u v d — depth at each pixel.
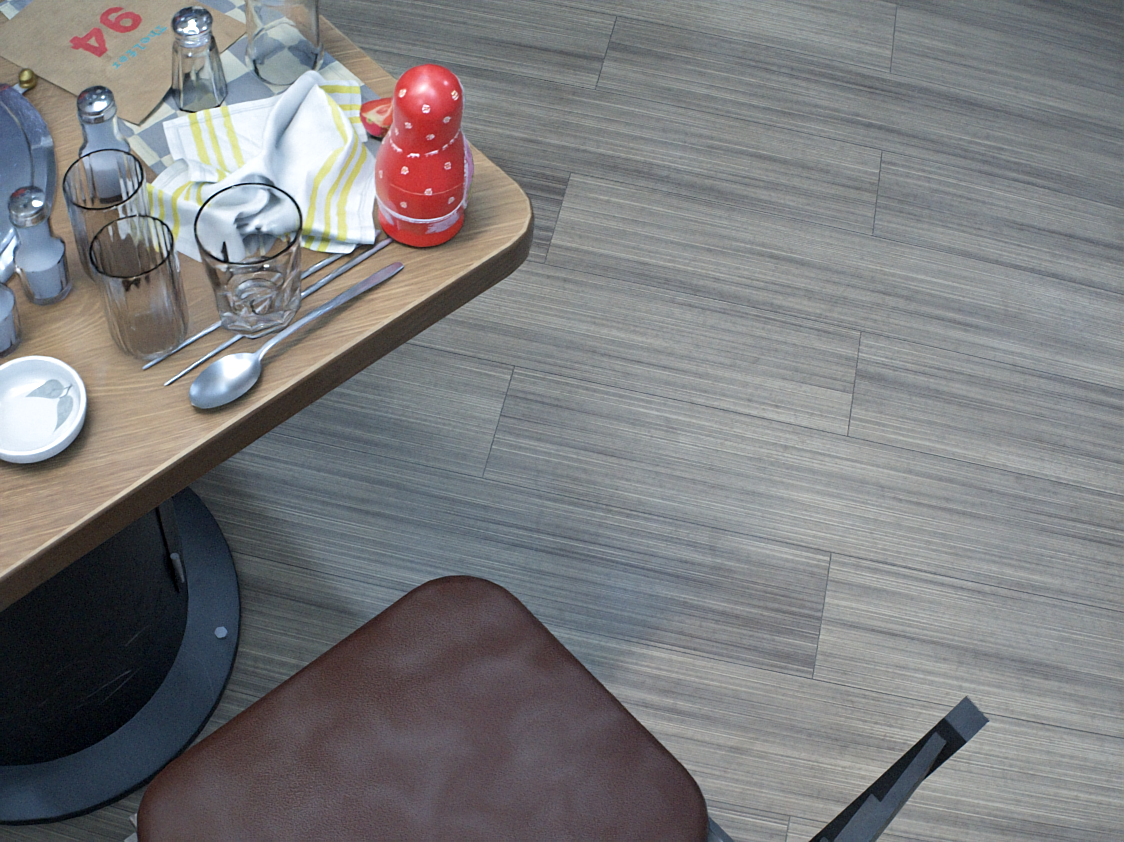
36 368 1.250
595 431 2.166
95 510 1.200
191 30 1.366
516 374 2.210
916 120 2.542
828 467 2.156
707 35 2.621
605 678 1.963
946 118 2.551
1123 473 2.179
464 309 2.268
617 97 2.524
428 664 1.447
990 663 2.002
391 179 1.307
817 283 2.334
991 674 1.993
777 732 1.935
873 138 2.511
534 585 2.030
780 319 2.292
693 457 2.152
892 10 2.695
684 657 1.985
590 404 2.190
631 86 2.540
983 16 2.708
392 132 1.295
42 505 1.200
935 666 1.996
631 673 1.969
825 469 2.153
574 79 2.541
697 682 1.967
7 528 1.186
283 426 2.140
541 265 2.320
